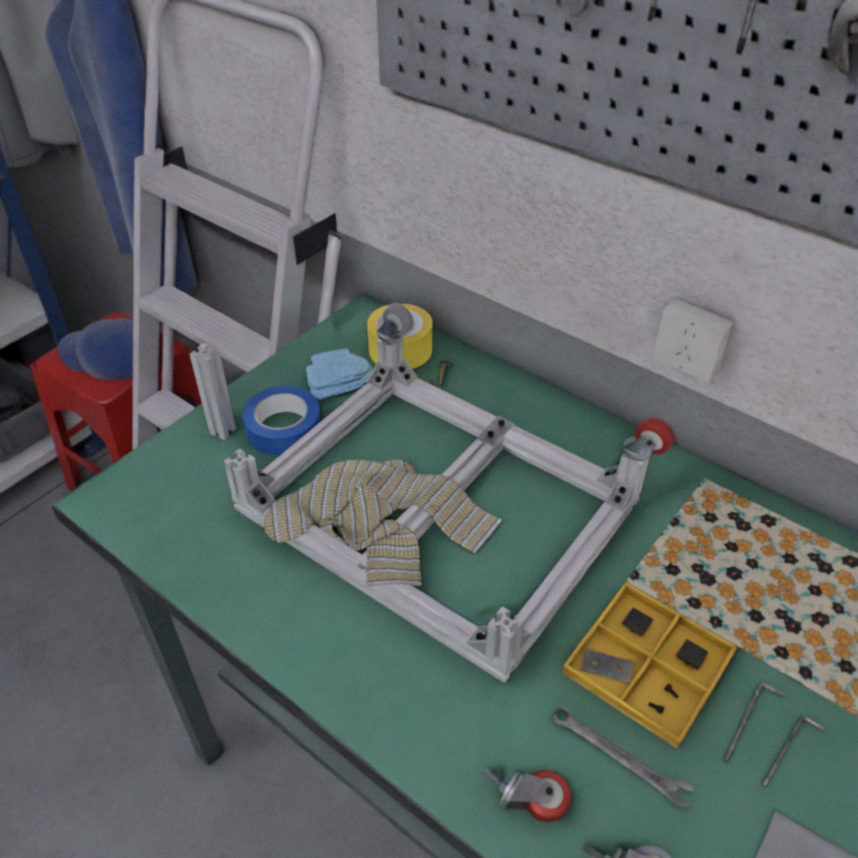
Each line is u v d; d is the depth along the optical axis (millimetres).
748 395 1169
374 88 1292
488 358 1448
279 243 1429
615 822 888
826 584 1108
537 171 1185
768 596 1094
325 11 1269
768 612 1077
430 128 1266
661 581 1111
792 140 920
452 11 1103
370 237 1494
